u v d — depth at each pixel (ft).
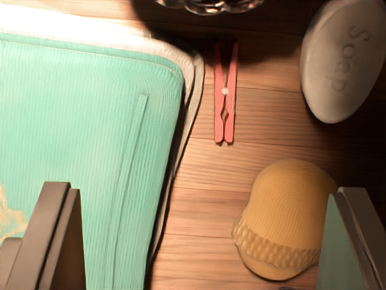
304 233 1.518
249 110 1.575
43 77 1.354
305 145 1.615
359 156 1.629
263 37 1.499
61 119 1.388
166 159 1.444
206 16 1.477
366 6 1.356
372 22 1.381
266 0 1.463
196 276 1.778
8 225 1.498
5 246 0.421
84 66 1.348
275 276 1.595
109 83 1.362
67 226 0.406
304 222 1.508
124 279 1.570
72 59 1.345
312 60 1.431
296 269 1.584
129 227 1.507
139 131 1.404
